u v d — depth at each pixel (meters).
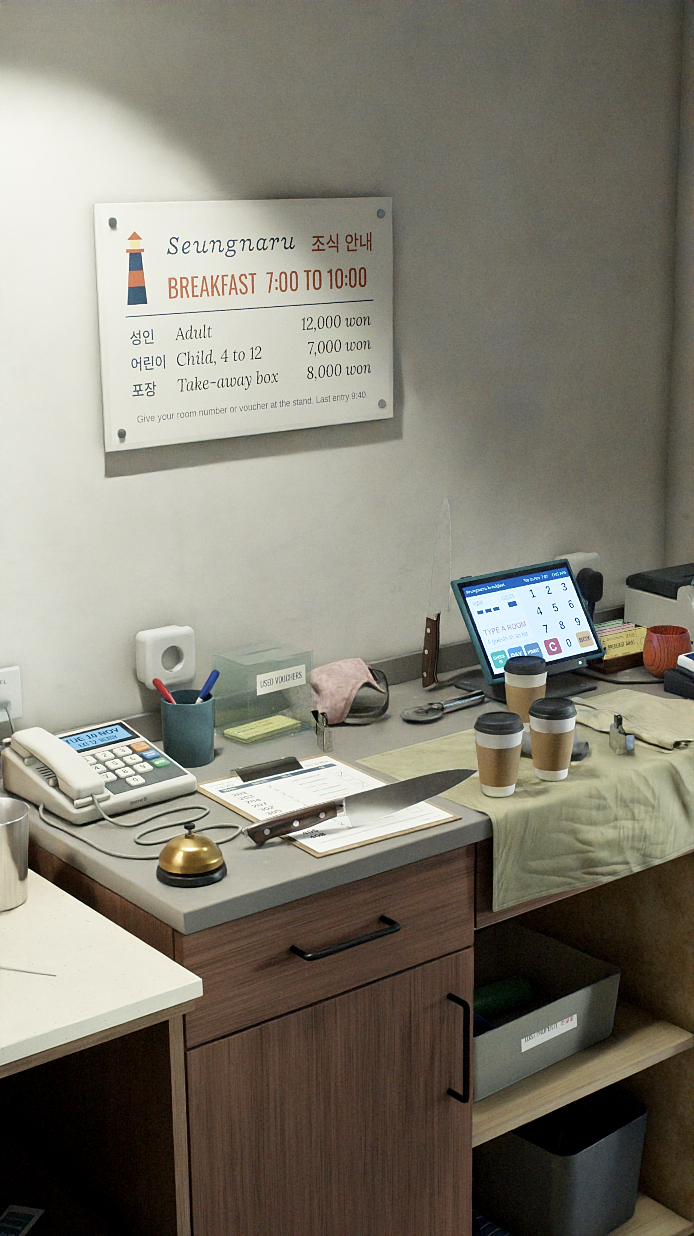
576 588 2.869
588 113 2.900
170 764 2.383
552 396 2.975
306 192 2.581
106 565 2.492
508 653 2.740
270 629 2.696
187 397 2.502
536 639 2.782
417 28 2.649
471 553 2.928
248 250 2.518
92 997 1.876
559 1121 2.914
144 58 2.374
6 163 2.279
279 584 2.690
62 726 2.498
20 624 2.424
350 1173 2.253
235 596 2.643
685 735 2.579
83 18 2.307
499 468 2.931
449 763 2.475
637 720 2.631
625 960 2.808
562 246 2.922
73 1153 2.218
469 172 2.766
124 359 2.426
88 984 1.906
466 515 2.905
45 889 2.158
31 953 1.982
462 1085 2.353
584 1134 2.877
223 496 2.594
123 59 2.355
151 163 2.412
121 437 2.444
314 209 2.576
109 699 2.538
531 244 2.878
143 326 2.435
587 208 2.941
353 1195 2.264
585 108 2.894
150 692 2.581
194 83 2.429
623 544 3.157
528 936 2.834
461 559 2.917
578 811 2.360
